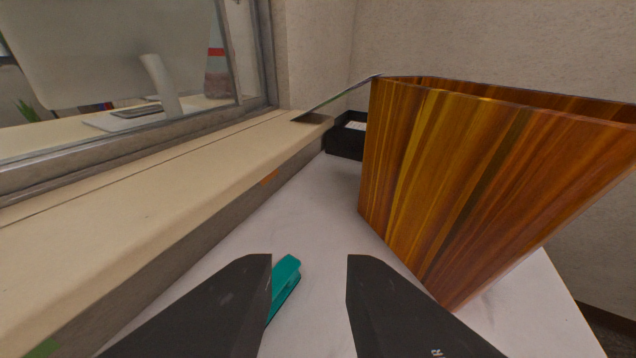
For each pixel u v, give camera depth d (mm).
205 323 52
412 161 309
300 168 706
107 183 239
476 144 221
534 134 177
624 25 540
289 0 433
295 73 525
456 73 741
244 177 268
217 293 63
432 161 277
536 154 179
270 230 455
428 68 770
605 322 953
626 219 737
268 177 530
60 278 142
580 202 167
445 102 241
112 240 171
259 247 415
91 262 153
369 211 462
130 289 294
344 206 533
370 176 423
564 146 162
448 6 665
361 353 63
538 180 182
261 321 73
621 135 137
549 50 618
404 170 329
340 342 285
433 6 680
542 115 169
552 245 891
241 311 56
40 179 217
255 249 411
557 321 317
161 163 286
